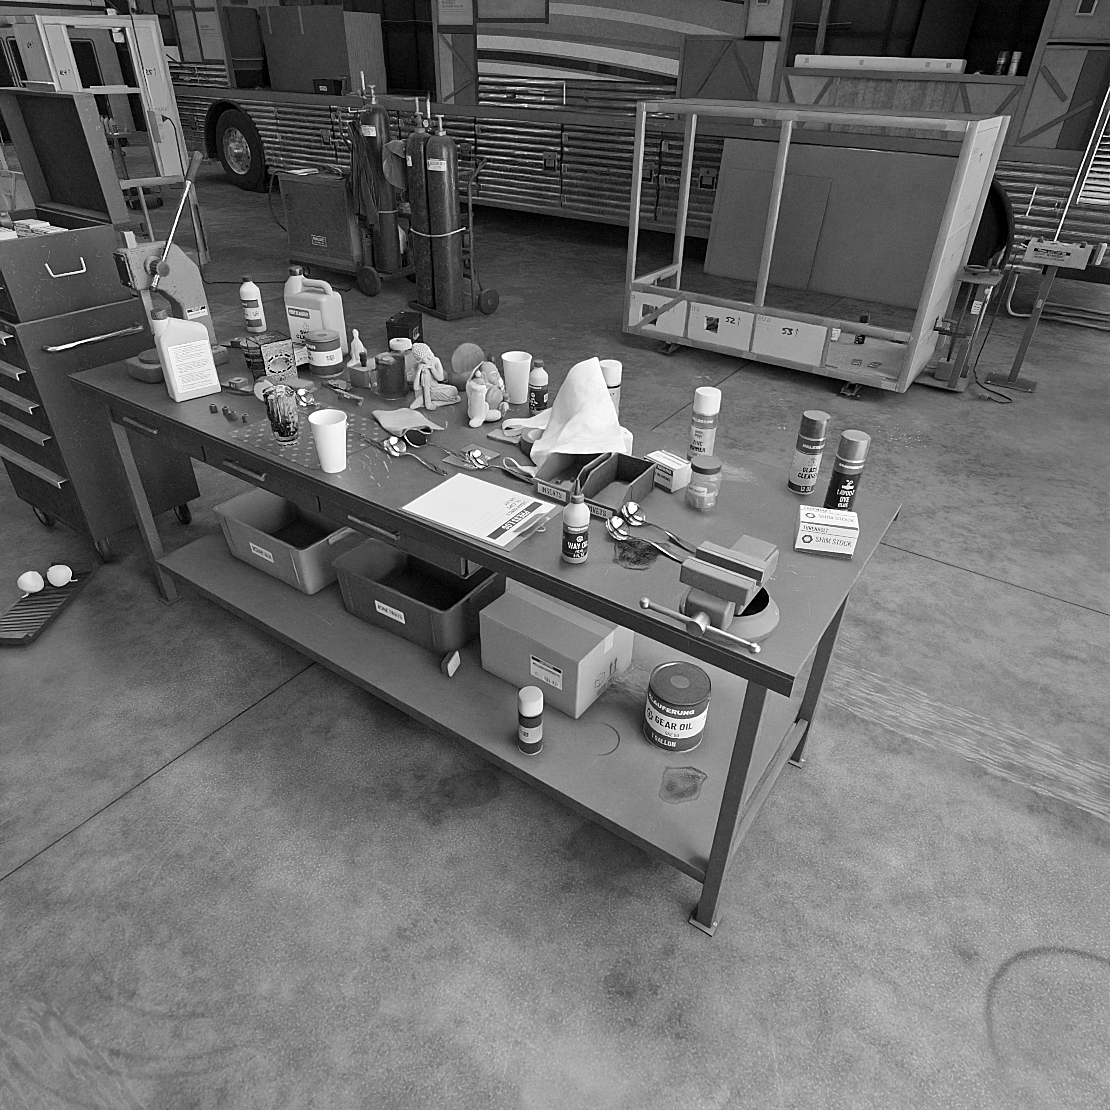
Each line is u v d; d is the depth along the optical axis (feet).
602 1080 5.177
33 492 10.161
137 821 6.808
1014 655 9.047
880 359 16.142
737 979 5.773
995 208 20.565
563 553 5.193
